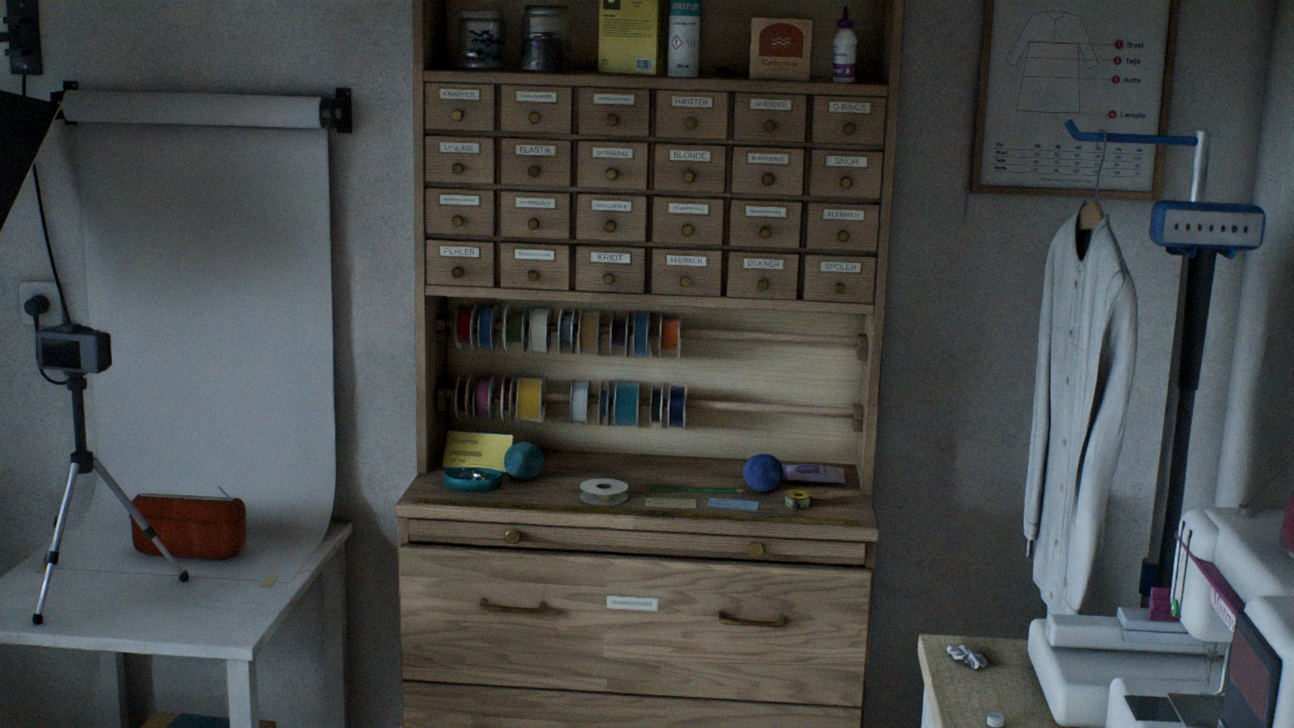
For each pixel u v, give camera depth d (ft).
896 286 8.796
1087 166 8.523
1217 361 8.760
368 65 8.713
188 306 9.048
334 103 8.544
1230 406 8.753
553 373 9.019
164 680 9.789
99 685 9.836
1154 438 8.900
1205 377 8.788
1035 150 8.524
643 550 8.131
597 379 9.008
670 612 8.144
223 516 8.543
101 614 7.861
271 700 9.764
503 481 8.520
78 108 8.616
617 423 8.743
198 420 9.222
